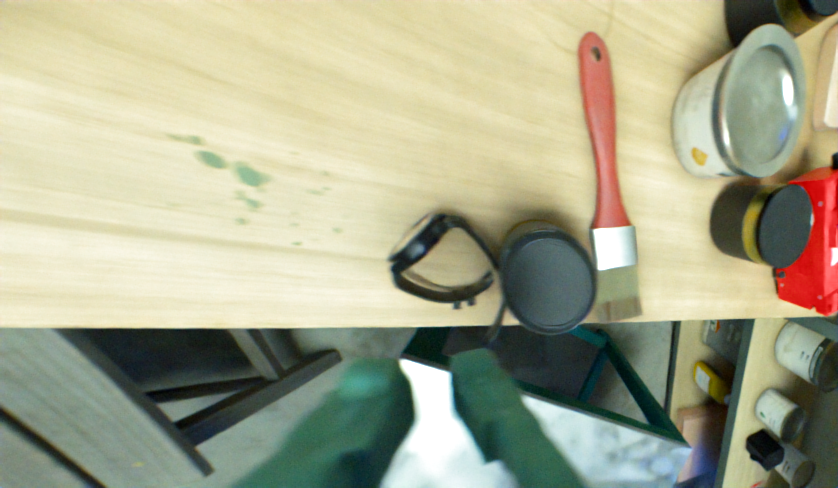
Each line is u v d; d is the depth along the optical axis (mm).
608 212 322
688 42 322
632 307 368
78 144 215
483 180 282
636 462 648
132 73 213
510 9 259
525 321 242
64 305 230
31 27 204
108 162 219
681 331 1359
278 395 774
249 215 238
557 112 290
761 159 292
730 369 1574
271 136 232
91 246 226
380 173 254
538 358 1231
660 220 368
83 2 205
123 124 216
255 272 247
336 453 102
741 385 1005
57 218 220
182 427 628
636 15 296
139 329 835
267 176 236
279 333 909
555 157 300
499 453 128
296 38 225
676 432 746
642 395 878
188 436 628
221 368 894
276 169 236
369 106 243
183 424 637
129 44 211
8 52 204
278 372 793
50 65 207
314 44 228
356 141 245
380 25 235
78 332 528
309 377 856
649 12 300
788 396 1135
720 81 261
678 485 1859
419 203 269
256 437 963
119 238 227
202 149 226
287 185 240
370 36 235
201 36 216
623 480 648
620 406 1484
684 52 323
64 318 231
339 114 239
